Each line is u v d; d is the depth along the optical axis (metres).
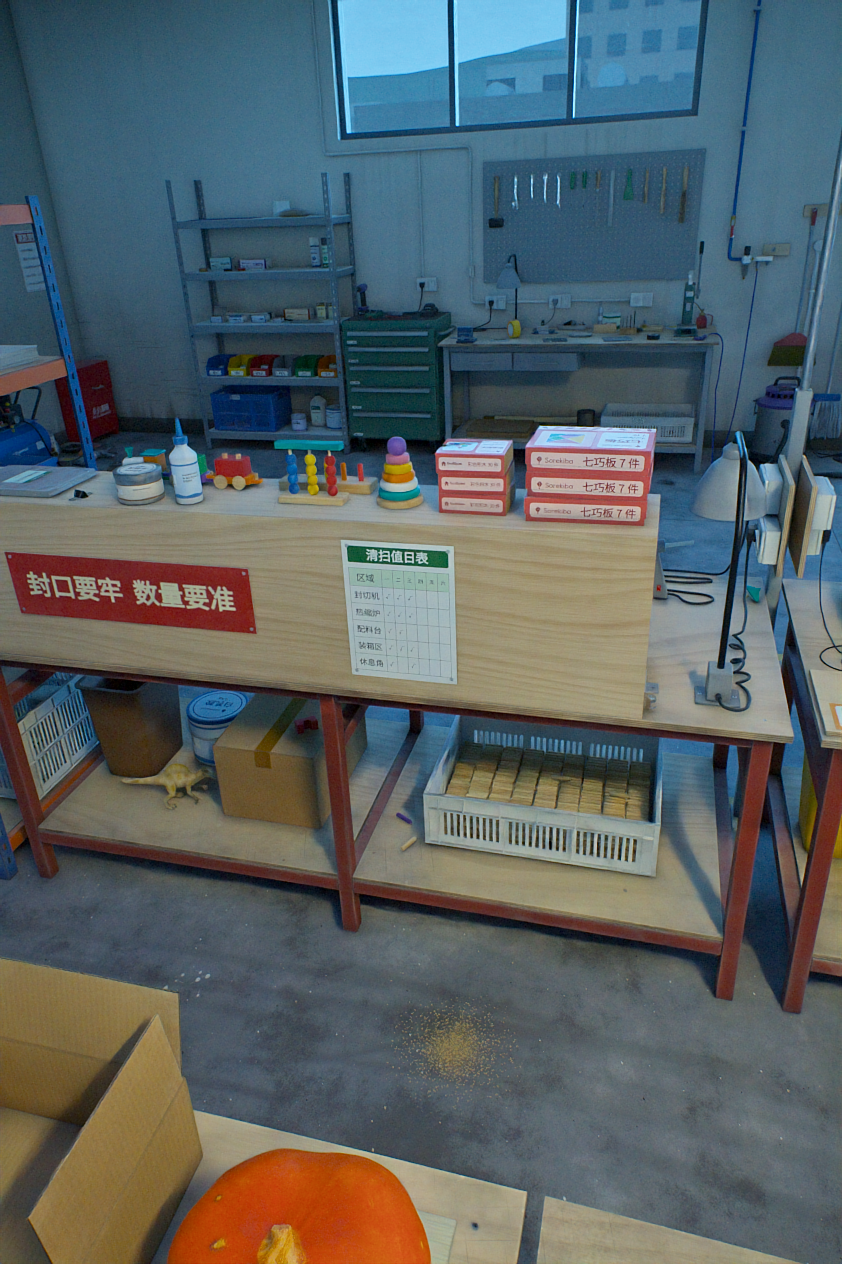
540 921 2.156
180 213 6.672
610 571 1.680
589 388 6.441
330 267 6.103
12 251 6.524
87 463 2.828
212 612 1.969
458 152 5.990
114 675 2.168
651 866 2.193
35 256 6.754
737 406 6.231
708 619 2.199
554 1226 0.968
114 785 2.665
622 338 5.712
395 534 1.766
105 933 2.386
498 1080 1.945
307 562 1.849
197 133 6.386
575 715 1.837
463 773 2.504
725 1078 1.930
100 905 2.481
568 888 2.194
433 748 2.767
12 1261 0.960
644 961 2.222
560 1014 2.091
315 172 6.288
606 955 2.243
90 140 6.613
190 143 6.430
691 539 4.797
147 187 6.652
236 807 2.484
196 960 2.286
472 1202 0.994
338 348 6.340
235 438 6.880
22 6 6.331
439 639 1.844
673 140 5.639
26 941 2.374
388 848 2.354
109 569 1.992
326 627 1.909
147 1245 0.941
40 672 2.461
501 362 5.858
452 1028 2.068
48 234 6.879
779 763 2.574
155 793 2.620
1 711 2.329
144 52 6.245
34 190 6.700
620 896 2.163
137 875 2.584
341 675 1.955
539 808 2.213
